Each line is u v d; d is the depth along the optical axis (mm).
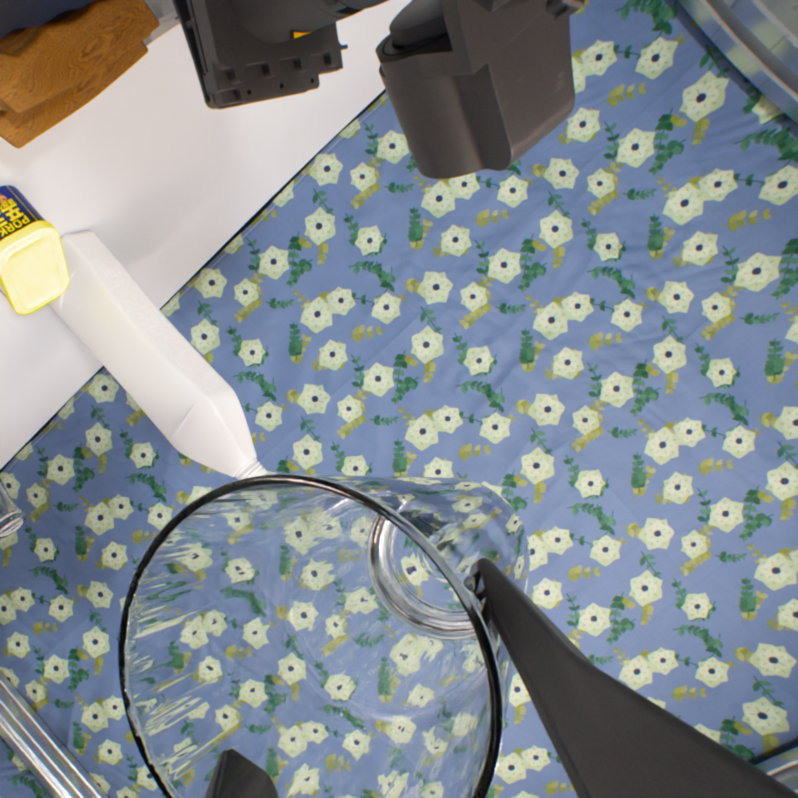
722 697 731
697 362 706
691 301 706
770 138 684
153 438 809
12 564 854
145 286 710
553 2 143
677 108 689
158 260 682
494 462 752
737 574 717
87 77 337
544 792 769
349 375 770
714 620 724
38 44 314
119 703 845
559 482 741
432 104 223
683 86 690
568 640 87
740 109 686
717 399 705
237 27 252
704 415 708
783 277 686
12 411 724
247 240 778
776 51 648
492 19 188
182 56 446
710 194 689
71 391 800
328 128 712
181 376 512
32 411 764
